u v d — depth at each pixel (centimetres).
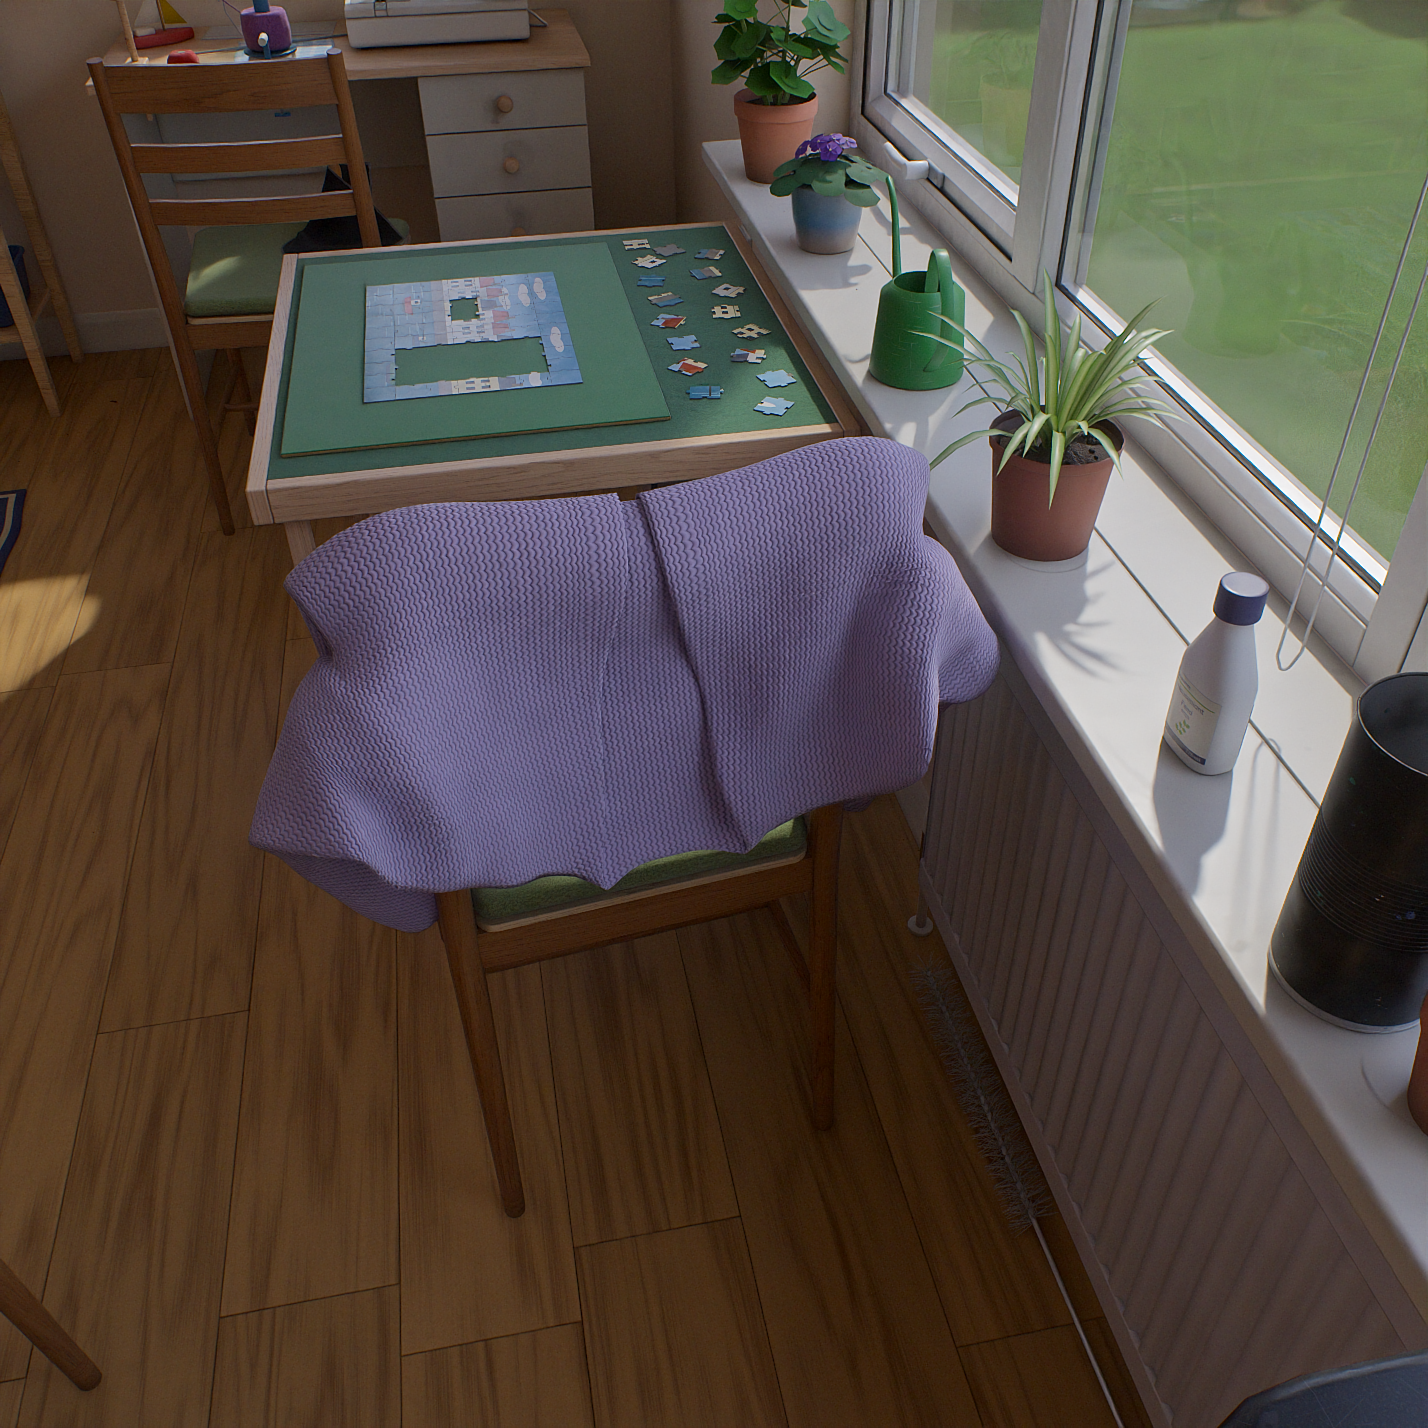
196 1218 153.2
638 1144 160.3
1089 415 118.3
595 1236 151.1
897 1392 137.3
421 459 150.7
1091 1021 122.8
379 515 95.4
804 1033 172.8
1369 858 73.9
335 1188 156.1
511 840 104.2
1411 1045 80.1
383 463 150.1
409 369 168.0
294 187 327.2
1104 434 109.4
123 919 189.3
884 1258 148.7
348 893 119.9
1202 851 93.1
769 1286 146.3
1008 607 116.7
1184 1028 105.3
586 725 107.6
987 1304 144.5
